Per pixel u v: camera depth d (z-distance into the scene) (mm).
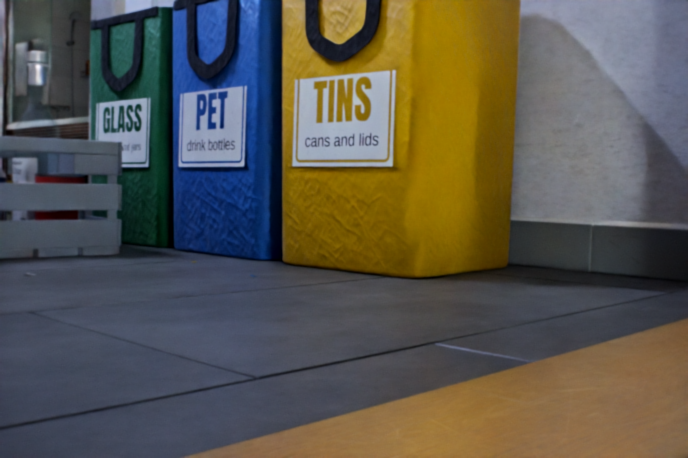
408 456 305
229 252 1200
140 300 749
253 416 383
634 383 428
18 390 416
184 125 1269
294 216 1093
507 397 395
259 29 1135
